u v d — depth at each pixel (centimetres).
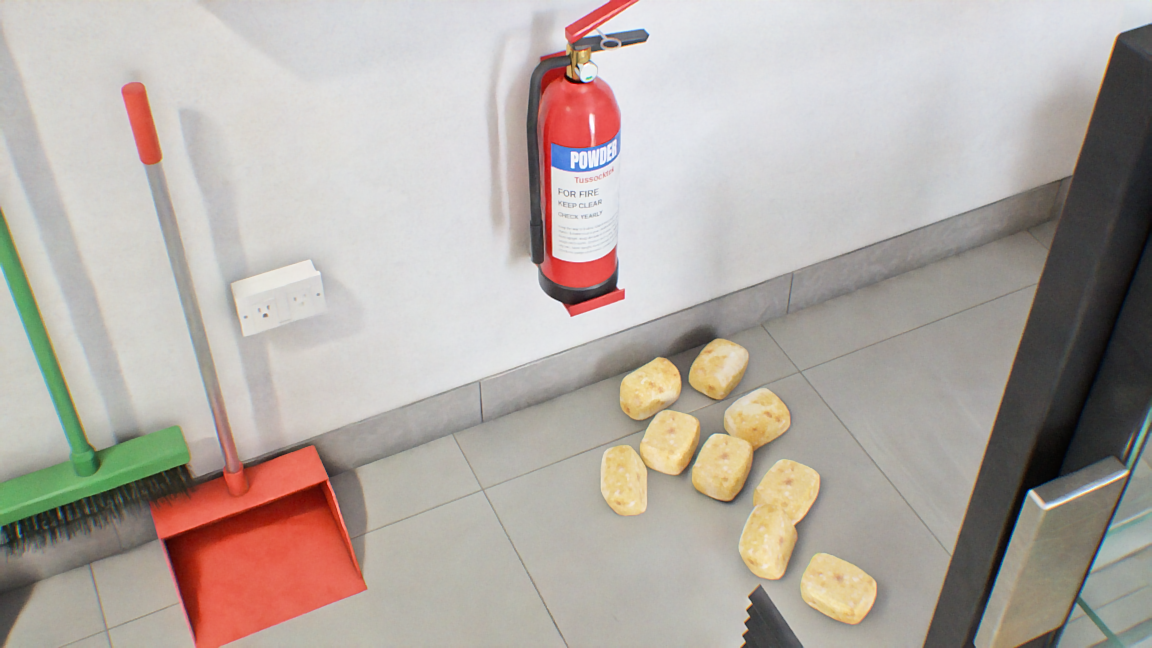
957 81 227.7
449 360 216.1
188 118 167.8
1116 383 49.1
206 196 176.2
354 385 210.2
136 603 203.1
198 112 167.9
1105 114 43.0
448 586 205.1
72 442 184.2
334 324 200.3
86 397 188.4
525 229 205.2
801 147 221.0
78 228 170.8
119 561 208.6
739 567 207.4
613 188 188.9
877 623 200.2
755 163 218.5
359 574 205.8
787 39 204.3
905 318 246.3
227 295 188.0
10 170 161.6
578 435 226.5
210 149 172.0
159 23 158.2
